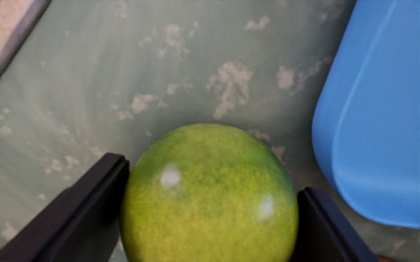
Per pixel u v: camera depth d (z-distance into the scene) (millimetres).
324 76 91
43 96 85
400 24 84
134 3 77
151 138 95
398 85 93
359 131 99
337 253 51
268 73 89
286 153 103
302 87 92
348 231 55
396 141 103
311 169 107
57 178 98
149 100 89
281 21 82
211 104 92
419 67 91
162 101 90
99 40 80
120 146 95
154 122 92
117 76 85
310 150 103
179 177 52
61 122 89
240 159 55
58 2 75
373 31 63
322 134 79
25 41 78
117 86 86
